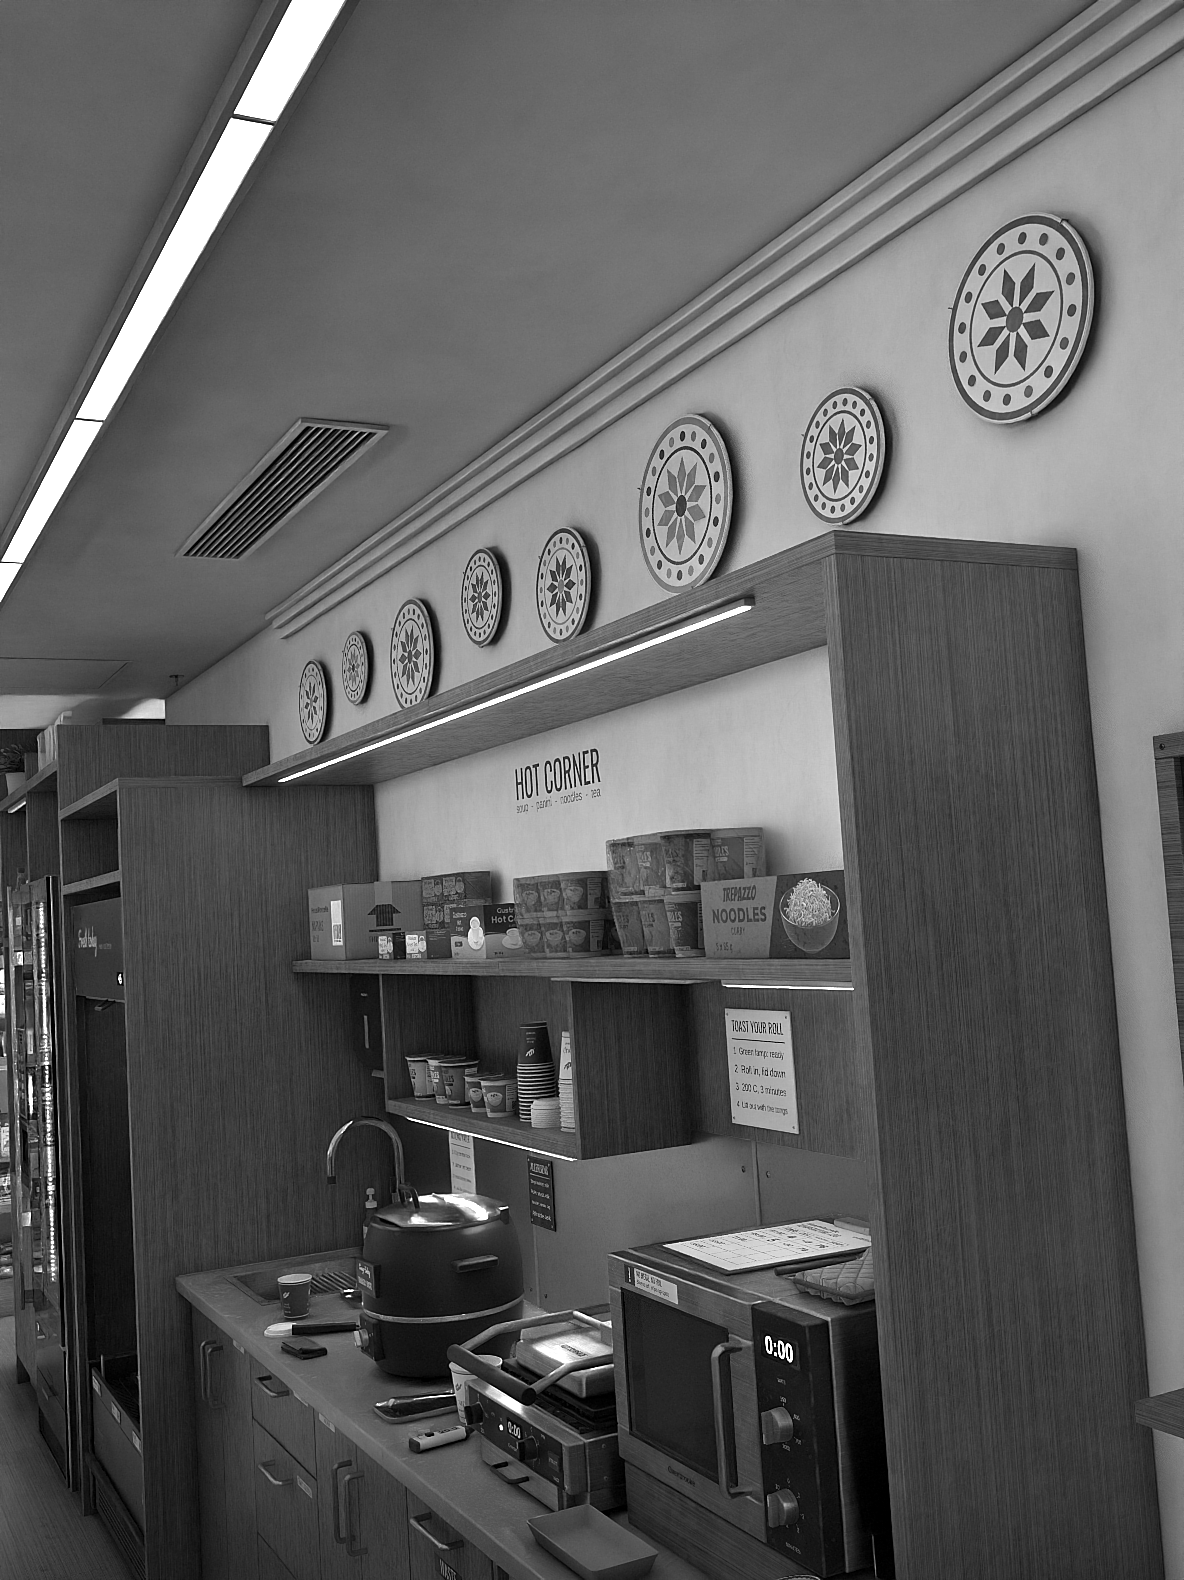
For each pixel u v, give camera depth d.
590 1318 2.607
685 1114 2.945
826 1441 1.825
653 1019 2.933
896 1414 1.795
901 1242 1.816
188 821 4.257
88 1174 4.983
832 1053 2.541
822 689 2.547
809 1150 2.603
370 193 2.311
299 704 5.099
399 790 4.322
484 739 3.565
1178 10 1.865
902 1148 1.830
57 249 2.434
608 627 2.389
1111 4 1.898
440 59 1.964
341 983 4.413
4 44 1.874
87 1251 4.959
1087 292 1.994
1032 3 1.919
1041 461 2.114
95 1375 4.867
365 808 4.497
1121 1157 1.988
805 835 2.597
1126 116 1.970
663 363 2.963
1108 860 2.019
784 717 2.646
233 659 5.958
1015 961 1.938
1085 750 2.028
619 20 1.902
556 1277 3.482
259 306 2.702
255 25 1.843
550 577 3.409
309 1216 4.306
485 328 2.864
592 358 3.052
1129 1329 1.966
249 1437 3.621
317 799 4.433
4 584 4.505
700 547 2.848
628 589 3.156
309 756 3.773
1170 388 1.915
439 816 4.059
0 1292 7.662
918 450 2.342
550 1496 2.339
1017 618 1.995
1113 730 2.008
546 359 3.042
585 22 1.902
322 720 4.882
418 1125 4.237
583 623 3.337
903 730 1.892
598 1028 2.878
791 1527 1.864
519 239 2.498
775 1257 2.151
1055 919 1.976
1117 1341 1.955
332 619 4.869
